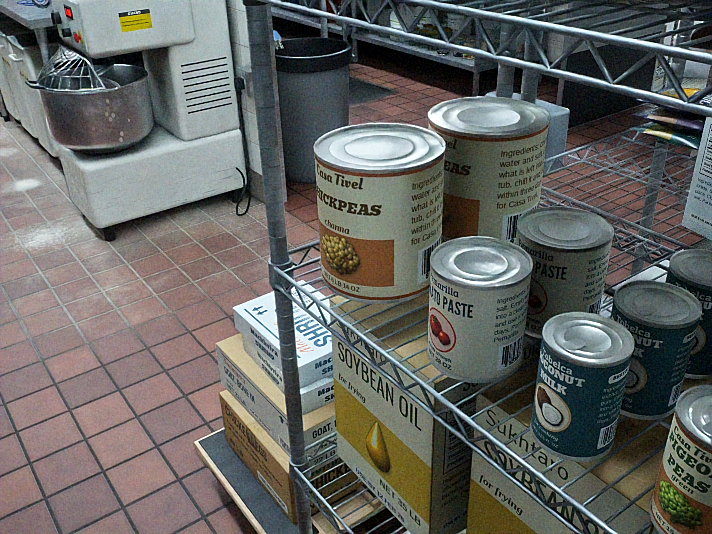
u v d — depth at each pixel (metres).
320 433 1.509
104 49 2.826
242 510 1.692
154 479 1.956
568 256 0.737
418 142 0.861
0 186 3.792
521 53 4.956
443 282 0.697
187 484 1.937
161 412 2.193
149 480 1.953
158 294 2.797
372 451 1.051
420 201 0.815
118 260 3.043
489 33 5.070
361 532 1.781
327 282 0.904
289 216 3.364
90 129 2.933
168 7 2.908
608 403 0.605
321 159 0.816
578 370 0.588
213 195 3.410
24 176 3.904
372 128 0.910
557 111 1.736
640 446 0.745
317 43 3.704
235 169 3.414
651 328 0.630
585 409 0.606
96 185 3.041
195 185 3.322
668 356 0.641
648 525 0.574
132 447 2.066
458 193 0.919
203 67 3.122
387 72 5.534
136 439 2.094
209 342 2.504
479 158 0.884
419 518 0.990
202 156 3.283
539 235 0.768
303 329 1.584
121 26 2.829
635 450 0.740
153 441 2.087
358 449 1.091
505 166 0.887
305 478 1.128
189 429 2.124
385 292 0.862
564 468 0.748
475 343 0.710
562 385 0.605
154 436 2.103
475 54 0.524
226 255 3.052
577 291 0.759
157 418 2.170
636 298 0.668
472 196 0.912
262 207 3.461
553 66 0.471
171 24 2.943
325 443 1.533
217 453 1.839
